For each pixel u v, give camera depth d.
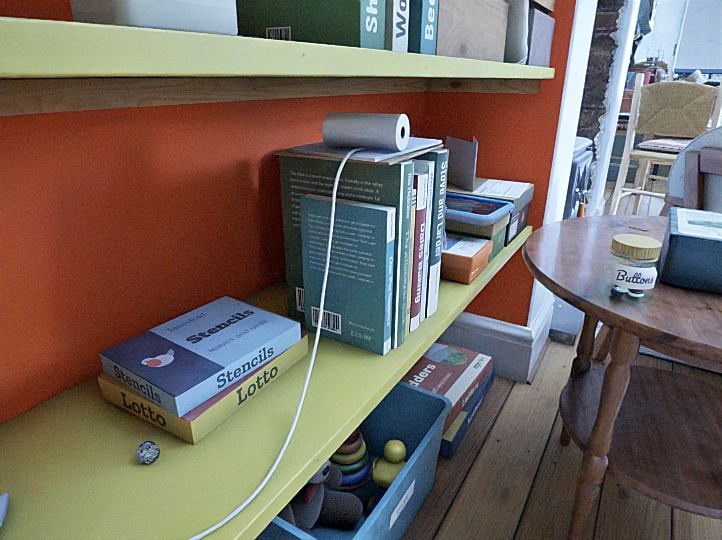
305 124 0.840
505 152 1.165
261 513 0.402
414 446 0.988
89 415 0.515
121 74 0.223
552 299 1.479
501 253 1.000
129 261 0.597
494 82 1.108
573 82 1.109
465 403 1.131
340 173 0.542
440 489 0.977
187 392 0.470
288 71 0.320
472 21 0.690
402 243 0.592
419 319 0.712
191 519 0.395
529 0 0.859
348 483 0.957
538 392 1.281
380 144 0.566
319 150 0.591
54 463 0.450
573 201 1.886
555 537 0.872
